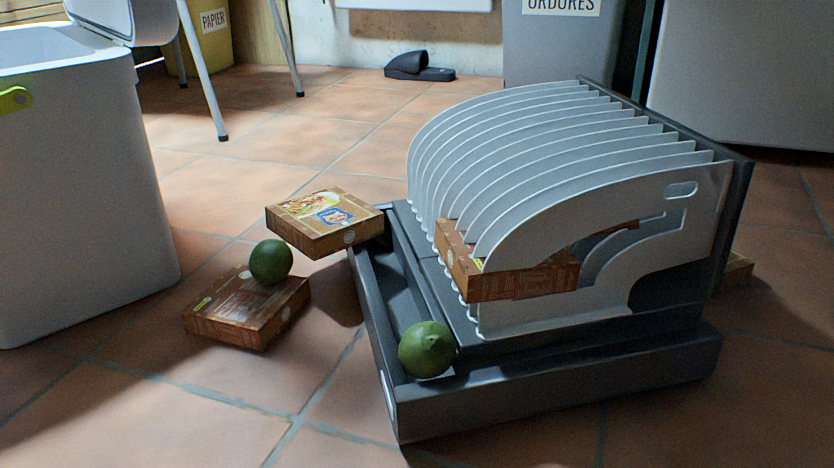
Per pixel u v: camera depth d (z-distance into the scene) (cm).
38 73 67.7
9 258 73.7
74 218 77.0
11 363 76.4
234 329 76.7
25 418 67.9
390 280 89.6
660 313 66.5
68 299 80.6
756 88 118.7
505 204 63.1
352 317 82.9
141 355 77.0
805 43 112.0
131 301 87.0
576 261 61.6
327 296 87.5
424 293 74.2
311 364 74.5
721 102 122.3
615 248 65.9
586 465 60.0
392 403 60.8
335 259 96.8
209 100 143.6
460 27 192.9
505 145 73.7
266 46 217.9
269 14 211.1
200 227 108.1
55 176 73.5
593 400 65.0
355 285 88.2
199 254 99.5
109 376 73.7
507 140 73.5
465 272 59.4
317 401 68.9
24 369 75.3
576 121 74.6
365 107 170.3
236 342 78.0
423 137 87.2
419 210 86.0
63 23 97.2
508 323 63.3
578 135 68.6
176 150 143.9
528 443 62.6
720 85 120.8
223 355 76.5
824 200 110.2
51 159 72.5
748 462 59.7
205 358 76.1
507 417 62.8
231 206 115.4
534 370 61.1
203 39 202.4
